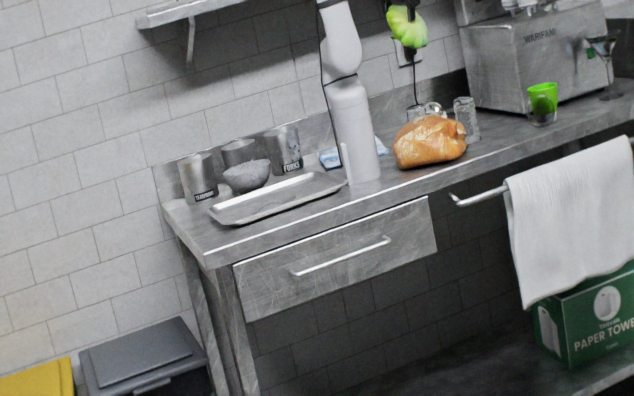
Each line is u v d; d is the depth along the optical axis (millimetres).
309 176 2412
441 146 2202
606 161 2248
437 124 2235
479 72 2652
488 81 2614
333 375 2883
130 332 2654
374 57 2792
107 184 2578
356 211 2121
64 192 2541
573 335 2562
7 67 2444
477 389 2625
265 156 2713
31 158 2498
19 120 2474
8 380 2439
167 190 2630
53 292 2565
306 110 2743
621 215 2298
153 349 2408
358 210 2123
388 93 2814
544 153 3033
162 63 2586
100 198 2577
